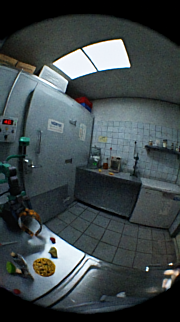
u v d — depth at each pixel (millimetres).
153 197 1167
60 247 263
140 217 1281
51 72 854
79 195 1973
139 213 1294
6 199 445
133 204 1391
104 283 103
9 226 269
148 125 1597
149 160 1678
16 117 699
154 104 1416
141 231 1120
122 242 953
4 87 419
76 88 1696
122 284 83
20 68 457
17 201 236
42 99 839
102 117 2136
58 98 1120
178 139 1242
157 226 1084
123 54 514
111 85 1426
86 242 976
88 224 1369
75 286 89
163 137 1448
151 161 1655
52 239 280
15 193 242
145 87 1134
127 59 591
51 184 1281
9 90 489
